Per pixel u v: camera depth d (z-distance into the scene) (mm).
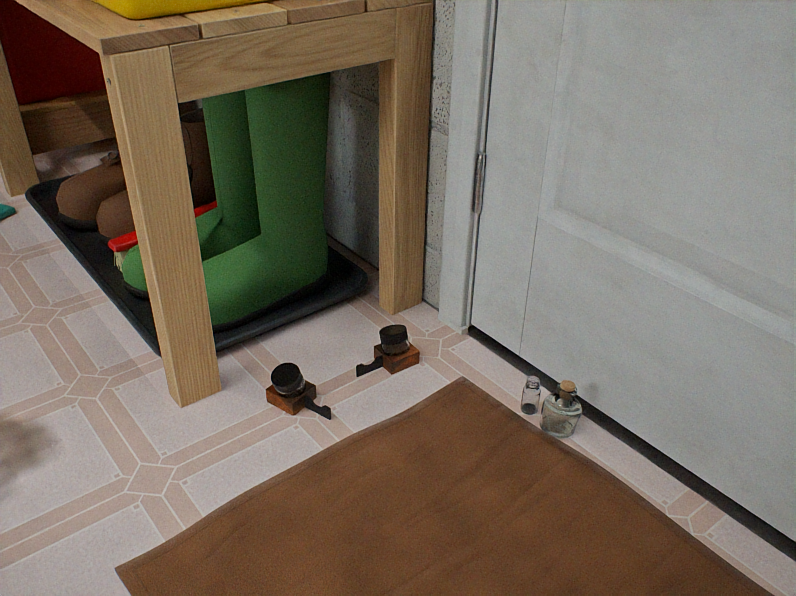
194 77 820
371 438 965
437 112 1059
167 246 894
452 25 976
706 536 853
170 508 877
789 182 699
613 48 801
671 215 815
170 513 871
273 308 1212
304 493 887
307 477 908
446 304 1177
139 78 783
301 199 1149
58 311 1213
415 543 833
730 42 699
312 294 1255
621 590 786
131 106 791
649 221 840
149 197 851
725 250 777
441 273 1159
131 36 759
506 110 952
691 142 766
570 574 802
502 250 1051
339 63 931
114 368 1093
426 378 1083
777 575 811
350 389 1060
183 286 934
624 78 803
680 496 902
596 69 828
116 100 787
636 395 942
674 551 824
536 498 887
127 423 996
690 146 768
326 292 1267
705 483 915
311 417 1011
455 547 830
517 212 1000
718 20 701
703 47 721
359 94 1204
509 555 822
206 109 1160
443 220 1135
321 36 898
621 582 793
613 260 896
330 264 1335
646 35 765
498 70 940
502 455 944
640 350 911
